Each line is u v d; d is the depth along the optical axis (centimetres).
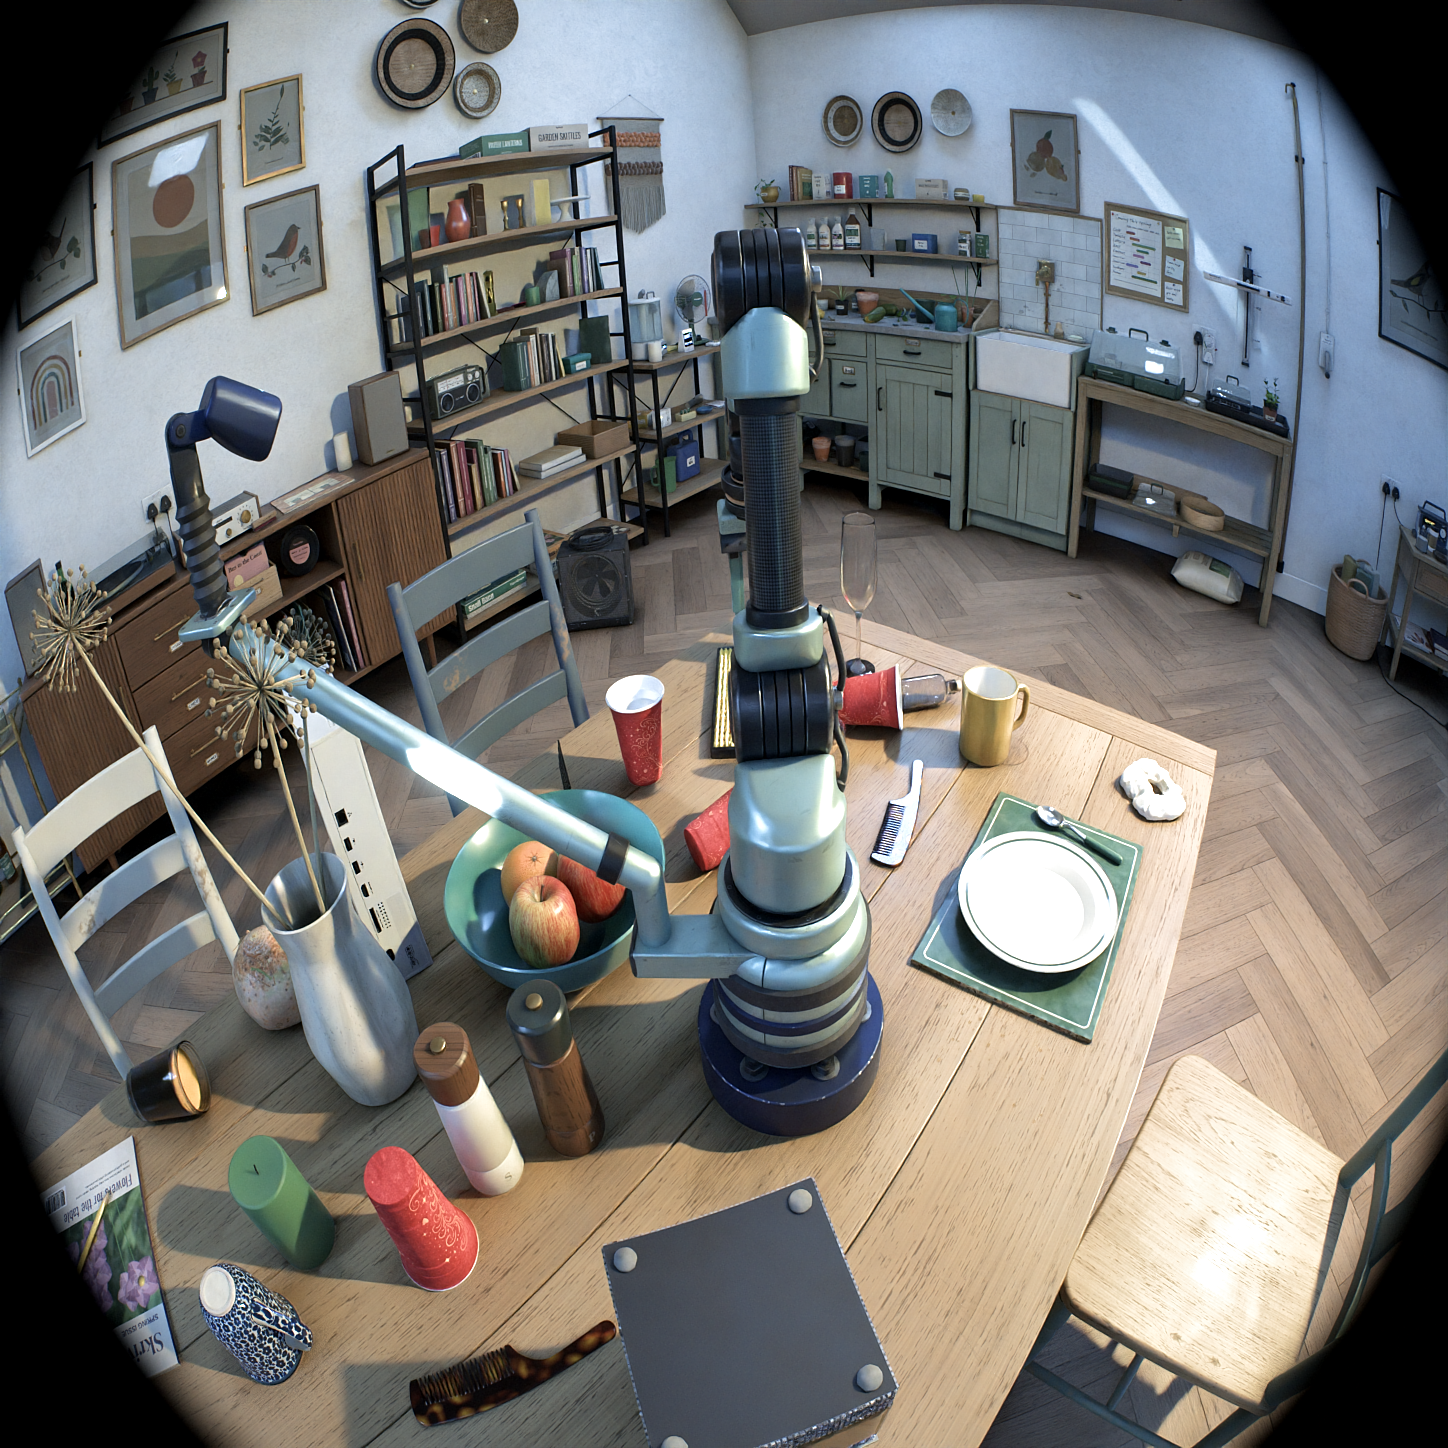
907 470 390.0
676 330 417.4
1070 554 351.3
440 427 278.2
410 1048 64.5
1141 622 295.0
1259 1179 70.5
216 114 174.7
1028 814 90.2
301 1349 40.7
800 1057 58.4
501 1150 55.5
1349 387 241.2
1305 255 229.0
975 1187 54.7
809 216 421.7
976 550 361.5
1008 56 294.0
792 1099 59.0
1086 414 319.8
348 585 254.8
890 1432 39.3
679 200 388.4
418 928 75.9
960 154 341.7
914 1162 57.6
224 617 46.6
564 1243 53.6
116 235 158.2
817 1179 57.6
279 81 189.8
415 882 89.3
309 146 215.9
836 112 375.3
